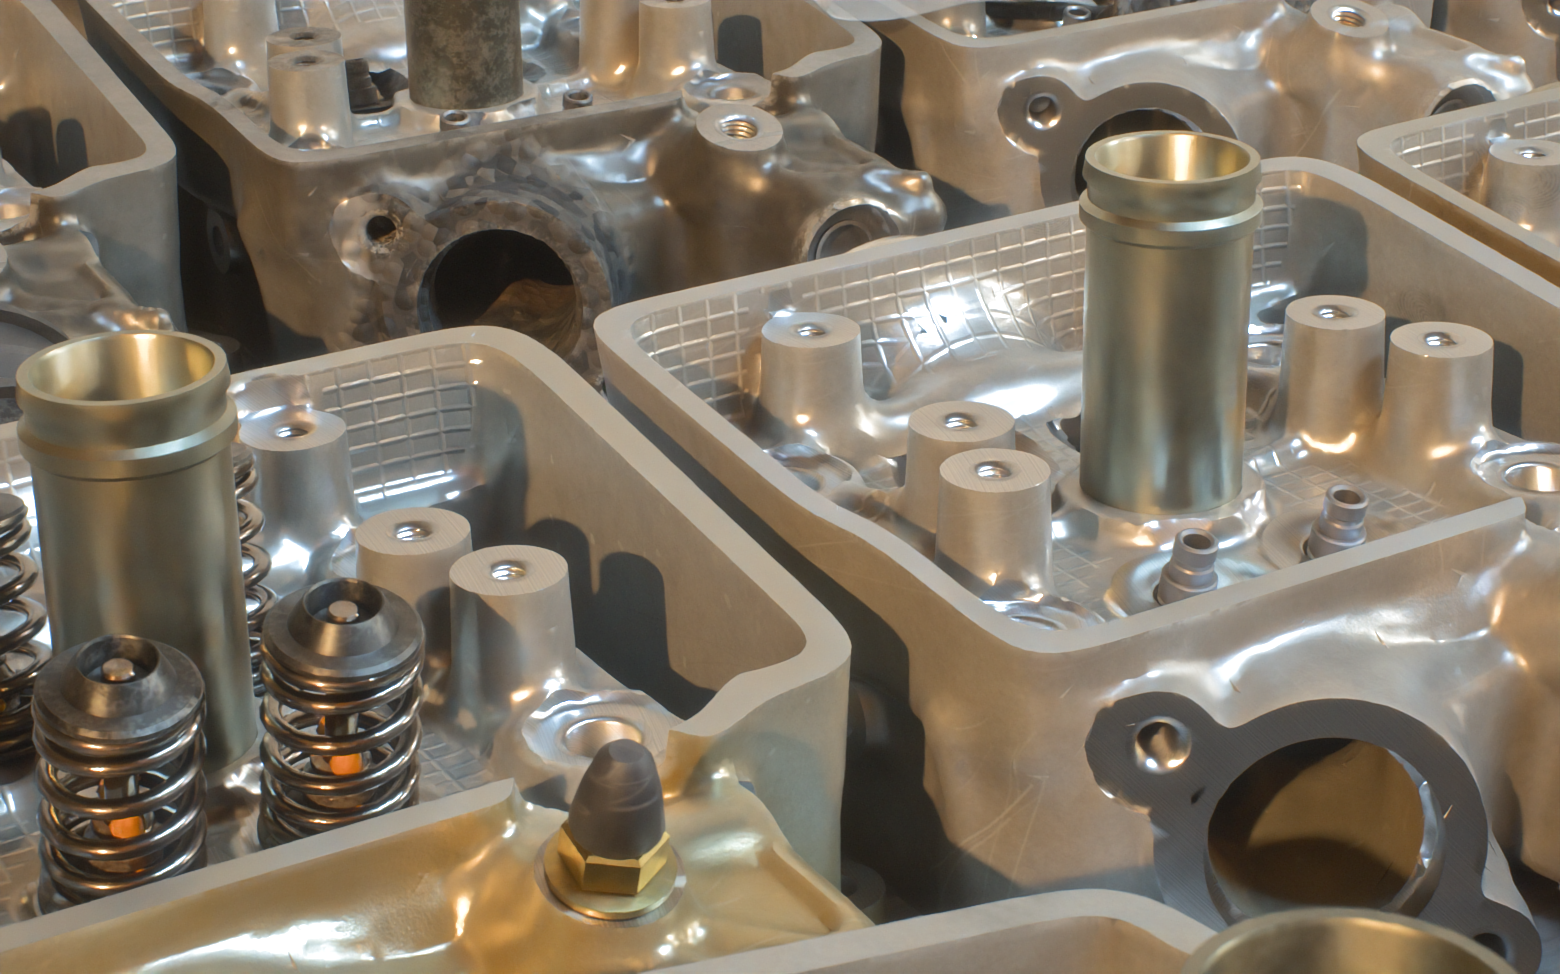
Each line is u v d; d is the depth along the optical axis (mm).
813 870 409
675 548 477
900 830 499
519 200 666
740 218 682
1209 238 487
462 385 519
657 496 479
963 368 552
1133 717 450
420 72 722
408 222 666
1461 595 482
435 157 673
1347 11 764
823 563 476
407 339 517
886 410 540
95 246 650
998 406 548
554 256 751
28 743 446
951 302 559
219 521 421
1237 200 489
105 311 609
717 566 466
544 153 686
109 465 408
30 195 641
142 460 409
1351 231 591
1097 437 508
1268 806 494
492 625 442
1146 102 741
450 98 720
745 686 432
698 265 698
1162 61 755
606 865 384
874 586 469
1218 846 483
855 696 492
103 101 687
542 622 443
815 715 437
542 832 409
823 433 531
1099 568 499
